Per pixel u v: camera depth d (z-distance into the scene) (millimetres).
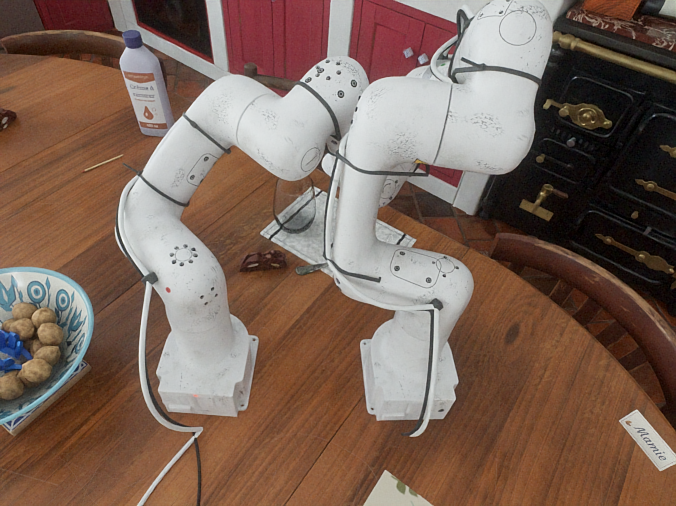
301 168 550
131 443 695
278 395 753
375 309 866
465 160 462
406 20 1789
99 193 1013
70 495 649
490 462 707
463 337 839
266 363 786
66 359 704
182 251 560
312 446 706
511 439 730
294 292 880
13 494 647
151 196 597
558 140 1671
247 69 1125
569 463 713
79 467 672
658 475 711
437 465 700
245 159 1111
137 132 1150
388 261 570
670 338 837
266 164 554
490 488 684
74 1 2752
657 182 1553
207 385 677
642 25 1418
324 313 854
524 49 431
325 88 535
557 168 1733
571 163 1690
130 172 1060
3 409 657
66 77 1278
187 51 2708
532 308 887
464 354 818
